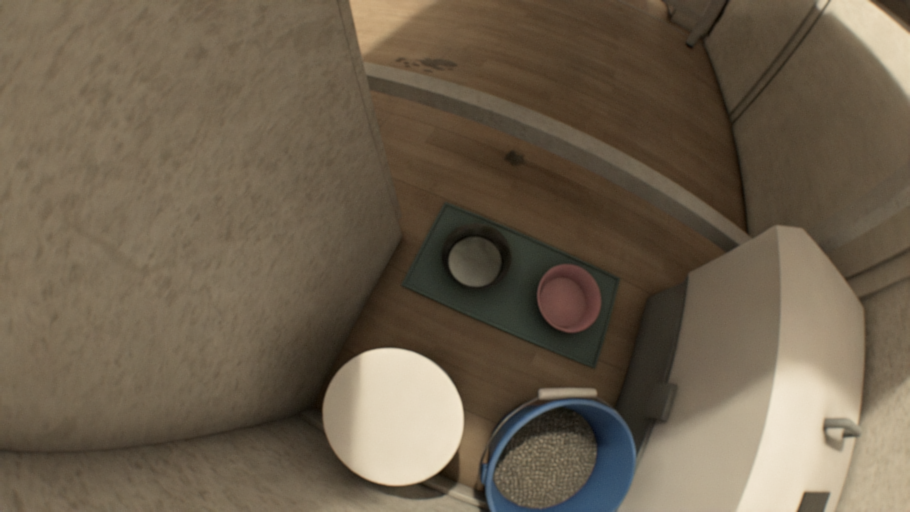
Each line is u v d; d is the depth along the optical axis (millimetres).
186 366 190
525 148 728
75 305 80
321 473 315
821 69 283
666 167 735
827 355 167
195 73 113
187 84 112
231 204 193
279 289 301
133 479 100
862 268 209
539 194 683
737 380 252
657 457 327
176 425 183
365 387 334
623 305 598
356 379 337
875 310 163
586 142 465
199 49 105
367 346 565
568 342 570
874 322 160
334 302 453
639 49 976
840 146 272
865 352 168
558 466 399
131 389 130
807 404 151
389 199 490
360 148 338
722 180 739
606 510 304
